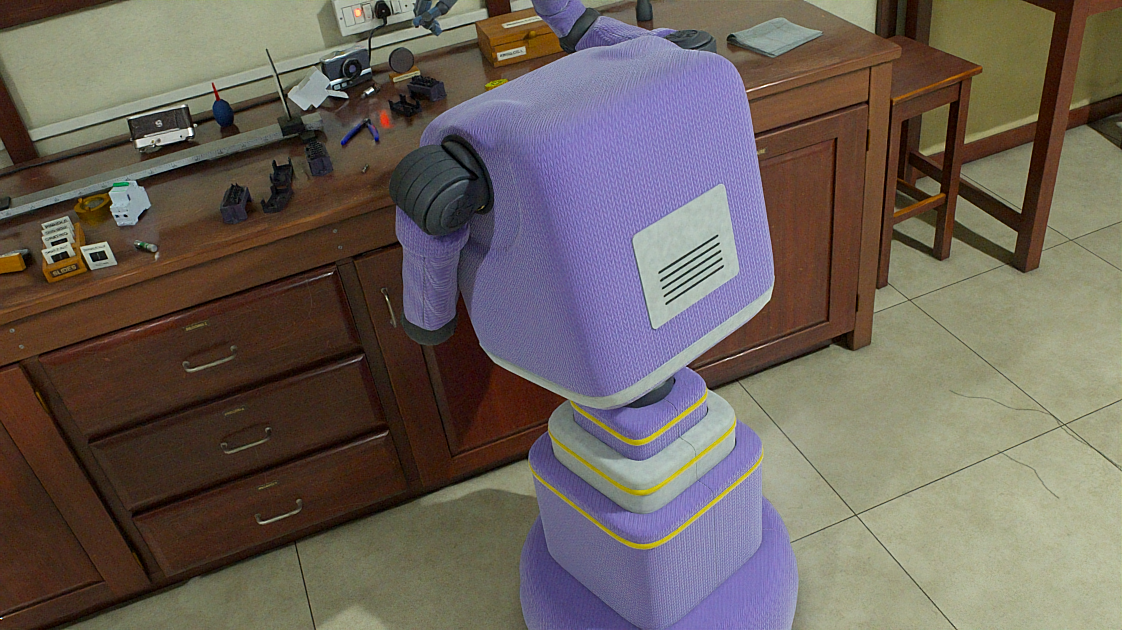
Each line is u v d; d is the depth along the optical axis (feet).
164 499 6.766
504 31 7.423
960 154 8.804
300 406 6.683
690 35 5.077
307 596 7.153
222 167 6.696
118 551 6.772
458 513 7.636
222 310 6.081
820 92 6.926
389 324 6.591
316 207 6.036
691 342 4.811
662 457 5.401
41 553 6.538
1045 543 6.676
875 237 7.909
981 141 10.805
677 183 4.461
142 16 7.151
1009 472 7.234
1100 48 10.780
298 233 5.981
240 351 6.278
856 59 6.824
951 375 8.166
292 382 6.568
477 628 6.742
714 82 4.490
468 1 8.014
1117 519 6.751
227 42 7.482
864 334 8.507
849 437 7.749
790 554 6.307
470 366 7.037
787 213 7.364
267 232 5.895
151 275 5.757
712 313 4.846
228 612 7.119
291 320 6.296
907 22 9.566
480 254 4.741
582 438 5.605
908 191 9.560
